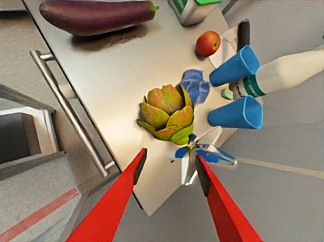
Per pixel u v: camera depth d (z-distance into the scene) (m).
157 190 0.218
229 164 0.145
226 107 0.250
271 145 0.403
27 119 0.653
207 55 0.300
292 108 0.434
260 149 0.412
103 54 0.216
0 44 0.807
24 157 0.615
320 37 0.321
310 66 0.220
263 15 0.386
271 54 0.413
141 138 0.221
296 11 0.333
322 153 0.293
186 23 0.308
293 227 0.201
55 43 0.187
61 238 0.493
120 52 0.231
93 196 0.759
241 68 0.244
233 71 0.260
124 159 0.202
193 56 0.318
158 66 0.264
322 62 0.210
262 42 0.418
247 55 0.269
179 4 0.288
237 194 0.303
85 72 0.199
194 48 0.324
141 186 0.207
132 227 0.371
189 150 0.189
